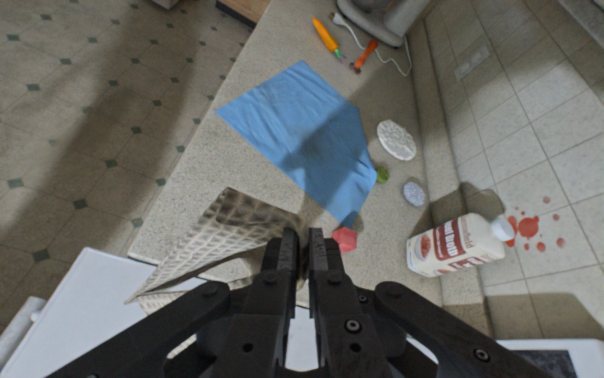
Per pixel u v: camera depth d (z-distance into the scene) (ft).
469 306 1.815
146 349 0.215
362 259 1.848
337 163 2.180
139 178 4.330
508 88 2.290
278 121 2.092
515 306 1.626
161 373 0.226
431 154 2.750
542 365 1.228
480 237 1.595
